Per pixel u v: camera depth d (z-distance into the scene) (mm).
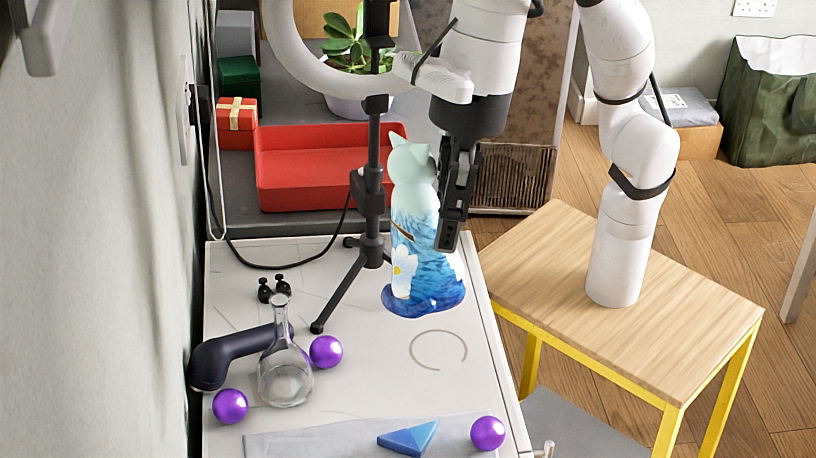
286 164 1598
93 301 649
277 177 1569
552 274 1725
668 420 1584
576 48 3347
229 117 1568
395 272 1013
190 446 1209
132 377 795
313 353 1268
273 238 1465
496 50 921
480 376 1328
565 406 2066
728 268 2908
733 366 1822
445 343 1363
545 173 2821
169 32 1223
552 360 2517
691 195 3153
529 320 1648
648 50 1338
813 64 3429
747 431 2443
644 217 1570
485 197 2846
